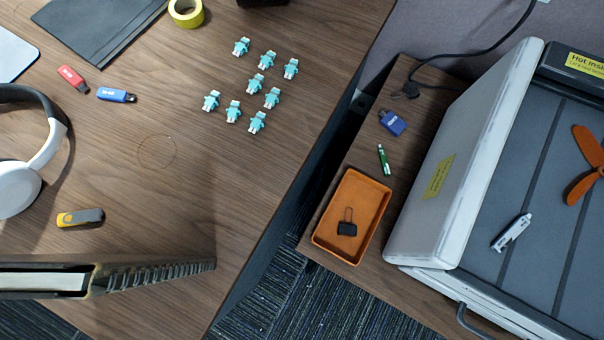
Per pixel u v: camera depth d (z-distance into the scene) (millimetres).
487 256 327
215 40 467
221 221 385
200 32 472
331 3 488
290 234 1106
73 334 1013
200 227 383
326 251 490
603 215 340
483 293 311
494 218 339
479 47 524
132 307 356
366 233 496
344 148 1185
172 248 376
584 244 331
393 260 430
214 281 364
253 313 1028
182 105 434
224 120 427
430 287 473
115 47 449
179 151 414
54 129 389
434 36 549
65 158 411
